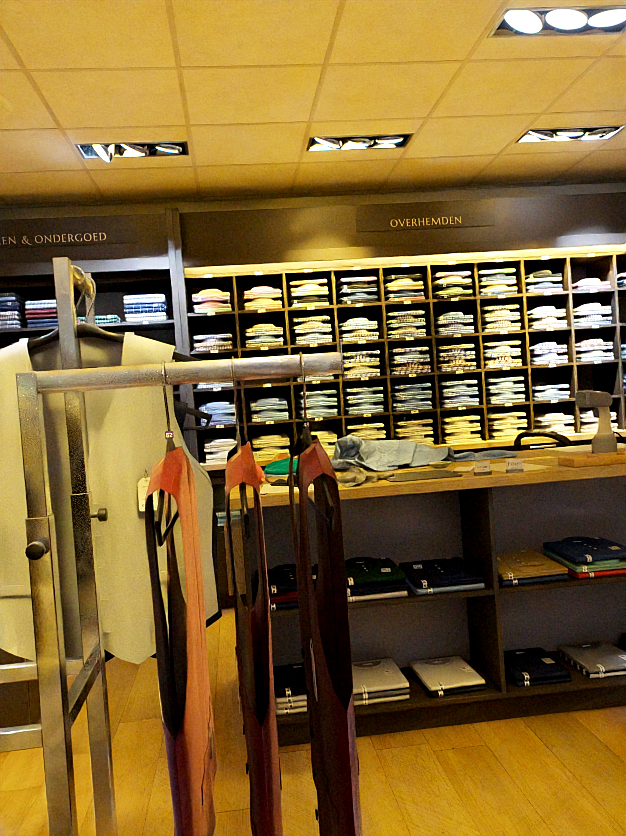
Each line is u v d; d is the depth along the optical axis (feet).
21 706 9.182
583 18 9.114
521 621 9.935
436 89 10.972
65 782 3.110
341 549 2.893
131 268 14.199
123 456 4.156
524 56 10.117
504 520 9.884
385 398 15.428
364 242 14.994
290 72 10.052
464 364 15.287
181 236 14.588
